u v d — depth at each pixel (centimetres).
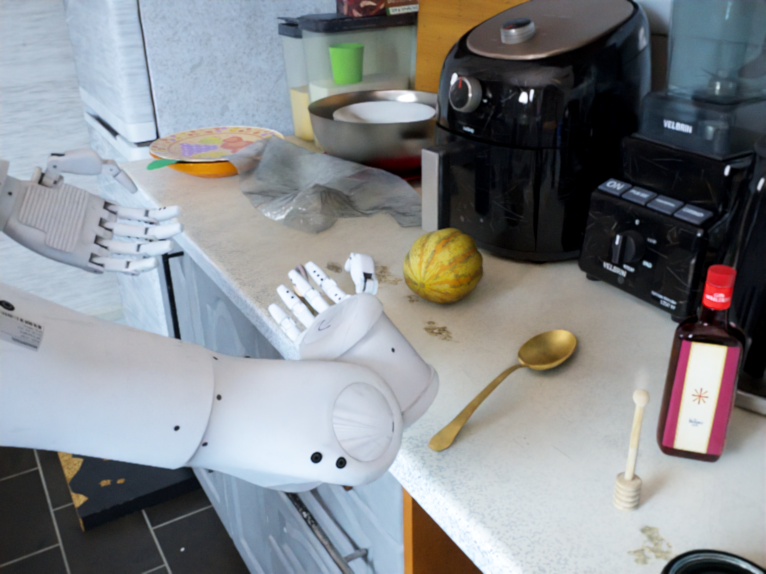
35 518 190.9
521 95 93.9
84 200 76.1
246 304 97.5
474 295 95.9
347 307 58.2
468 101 96.8
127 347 43.4
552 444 68.4
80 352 41.0
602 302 93.4
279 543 119.8
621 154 93.9
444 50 144.9
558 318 89.9
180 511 192.0
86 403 41.1
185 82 161.3
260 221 121.5
